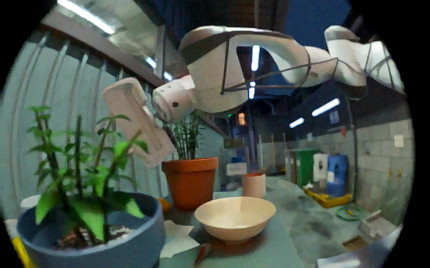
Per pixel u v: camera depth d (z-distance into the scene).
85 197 0.084
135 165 0.532
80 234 0.084
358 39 0.116
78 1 0.299
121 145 0.081
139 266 0.066
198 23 1.837
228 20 1.714
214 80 0.225
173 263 0.188
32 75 0.116
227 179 3.499
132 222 0.159
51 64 0.165
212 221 0.292
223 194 0.581
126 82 0.231
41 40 0.089
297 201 2.277
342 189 1.598
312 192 2.199
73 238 0.096
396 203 0.405
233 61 0.213
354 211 1.196
